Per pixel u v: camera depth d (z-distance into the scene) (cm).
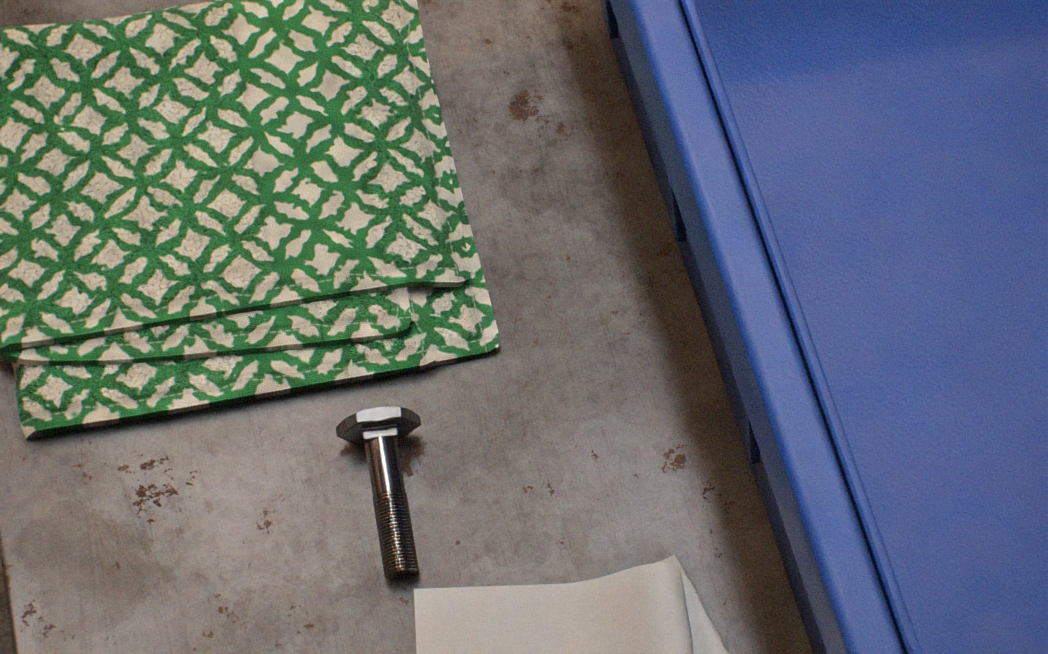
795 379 81.1
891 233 106.4
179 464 100.9
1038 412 102.9
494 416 102.4
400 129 106.7
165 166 105.2
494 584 99.2
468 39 110.5
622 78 109.9
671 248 106.2
